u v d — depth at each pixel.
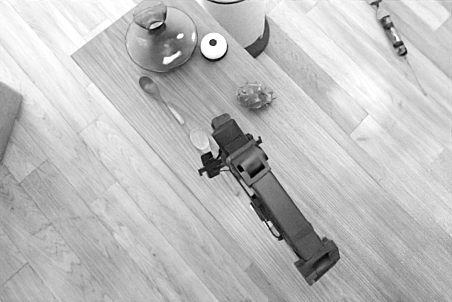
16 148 2.334
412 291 1.318
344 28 2.756
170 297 2.163
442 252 1.364
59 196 2.273
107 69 1.465
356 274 1.320
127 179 2.332
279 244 1.329
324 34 2.728
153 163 2.372
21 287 2.119
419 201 2.432
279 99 1.484
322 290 1.297
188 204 2.317
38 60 2.507
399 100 2.625
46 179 2.295
